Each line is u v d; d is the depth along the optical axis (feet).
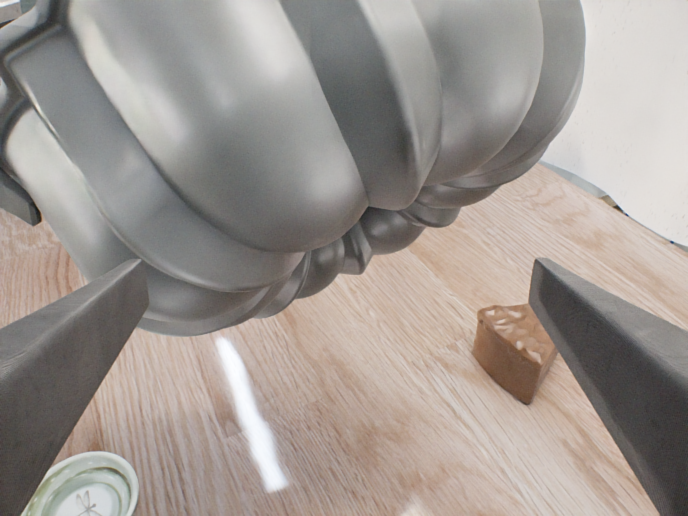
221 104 0.442
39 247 2.421
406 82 0.448
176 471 1.532
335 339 1.923
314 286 0.969
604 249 2.288
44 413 0.290
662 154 2.235
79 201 0.570
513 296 2.073
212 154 0.454
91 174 0.502
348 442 1.592
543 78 0.582
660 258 2.229
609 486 1.455
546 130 0.624
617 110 2.448
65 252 2.385
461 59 0.481
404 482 1.487
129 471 1.452
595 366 0.336
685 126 2.107
